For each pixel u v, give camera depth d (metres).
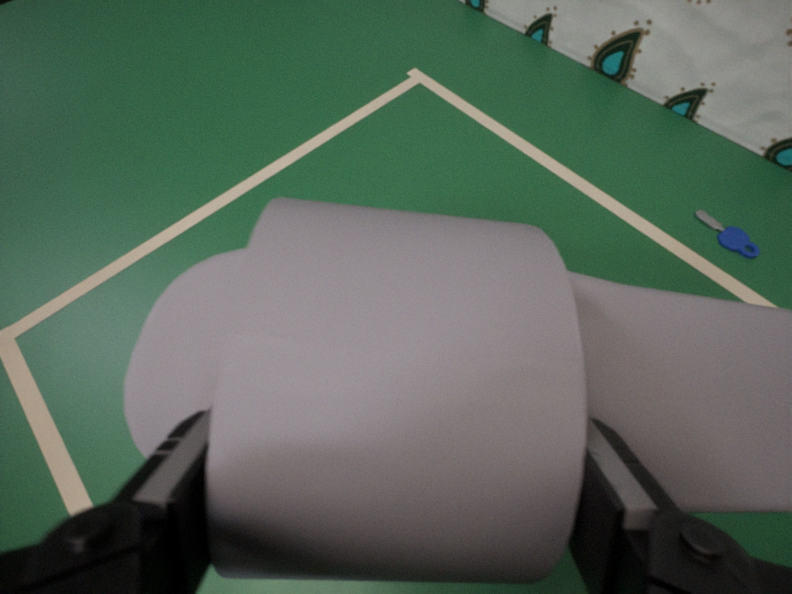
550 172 0.358
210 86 0.432
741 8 0.310
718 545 0.056
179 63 0.453
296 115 0.405
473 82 0.421
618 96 0.403
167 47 0.469
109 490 0.248
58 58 0.465
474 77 0.424
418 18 0.480
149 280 0.319
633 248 0.318
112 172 0.376
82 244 0.338
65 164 0.383
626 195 0.343
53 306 0.310
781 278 0.301
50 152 0.392
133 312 0.306
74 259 0.331
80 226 0.347
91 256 0.332
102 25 0.495
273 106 0.413
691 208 0.335
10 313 0.309
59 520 0.241
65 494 0.248
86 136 0.401
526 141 0.378
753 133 0.354
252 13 0.497
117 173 0.375
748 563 0.055
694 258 0.312
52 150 0.393
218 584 0.224
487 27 0.466
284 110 0.410
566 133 0.381
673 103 0.387
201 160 0.380
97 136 0.400
